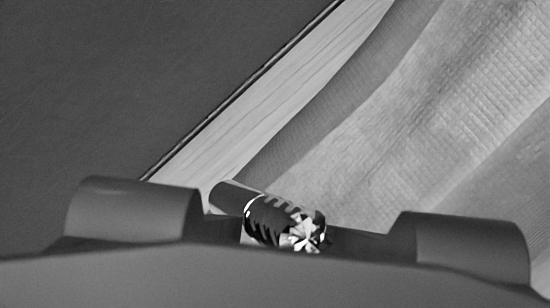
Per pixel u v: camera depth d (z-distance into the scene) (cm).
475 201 23.5
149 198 11.4
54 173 36.4
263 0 33.6
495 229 11.7
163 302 7.3
